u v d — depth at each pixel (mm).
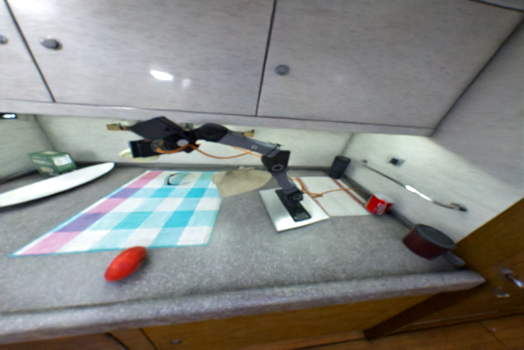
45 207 456
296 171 863
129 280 290
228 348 492
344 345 557
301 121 400
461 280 326
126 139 709
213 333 377
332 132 805
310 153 861
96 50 286
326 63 338
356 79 363
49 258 318
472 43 348
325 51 326
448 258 384
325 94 373
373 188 647
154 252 347
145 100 339
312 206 542
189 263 329
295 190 479
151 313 240
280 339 504
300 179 766
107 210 462
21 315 227
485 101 372
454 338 597
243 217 477
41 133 649
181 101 348
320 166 919
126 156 386
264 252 367
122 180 634
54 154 594
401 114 424
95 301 257
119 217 439
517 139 320
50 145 684
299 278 316
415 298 405
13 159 581
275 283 304
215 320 324
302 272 328
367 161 700
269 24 293
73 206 468
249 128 745
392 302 402
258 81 343
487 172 353
